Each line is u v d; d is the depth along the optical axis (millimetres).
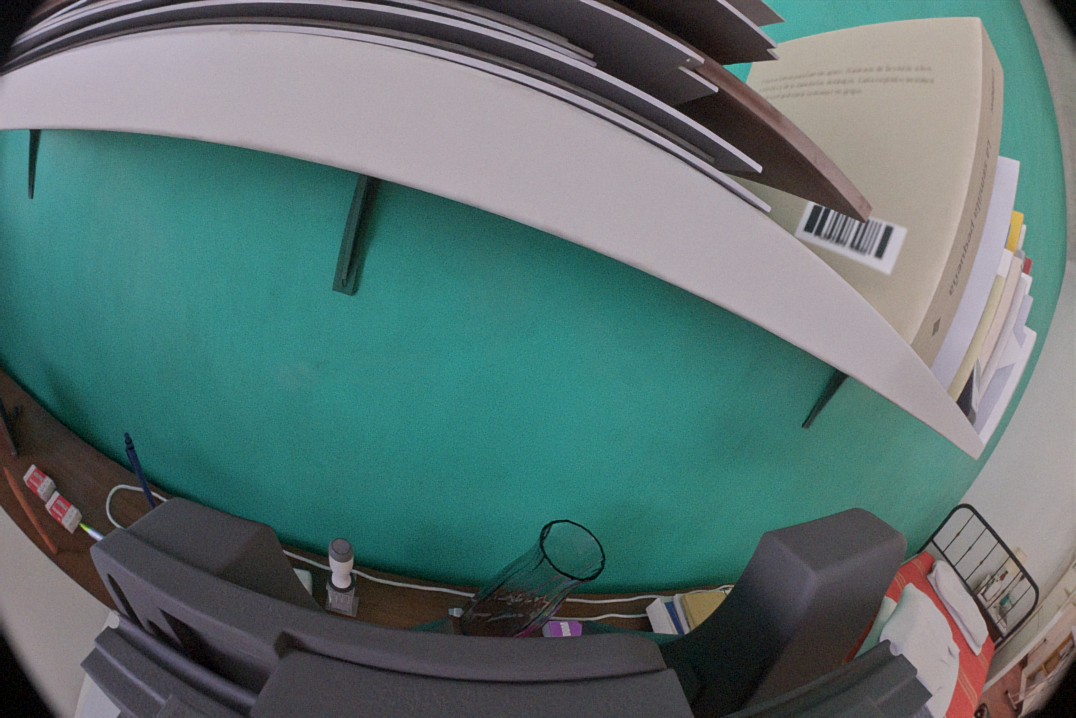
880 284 121
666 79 58
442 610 385
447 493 384
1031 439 931
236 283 251
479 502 396
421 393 325
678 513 467
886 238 119
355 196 241
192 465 320
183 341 259
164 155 182
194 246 226
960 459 865
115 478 253
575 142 50
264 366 288
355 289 276
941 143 85
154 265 220
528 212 54
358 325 289
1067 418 634
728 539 536
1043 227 424
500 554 447
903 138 106
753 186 218
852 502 618
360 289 276
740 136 78
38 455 155
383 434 339
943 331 106
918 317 100
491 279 291
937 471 783
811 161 65
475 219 269
